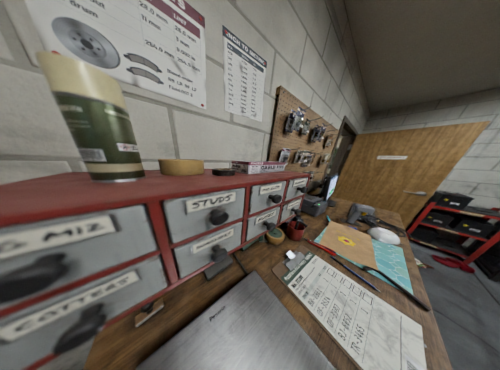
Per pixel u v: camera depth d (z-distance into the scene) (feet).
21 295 0.239
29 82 0.601
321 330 0.867
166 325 0.858
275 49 1.416
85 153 0.486
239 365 0.642
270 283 1.180
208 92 1.120
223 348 0.696
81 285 0.379
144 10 0.739
